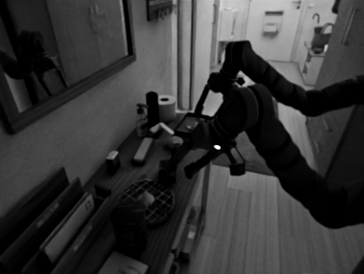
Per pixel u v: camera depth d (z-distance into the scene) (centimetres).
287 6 431.1
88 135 81.6
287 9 433.4
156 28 120.4
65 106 69.2
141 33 106.1
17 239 51.7
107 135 93.0
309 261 141.2
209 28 323.7
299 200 55.4
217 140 51.3
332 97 79.6
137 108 114.4
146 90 121.0
